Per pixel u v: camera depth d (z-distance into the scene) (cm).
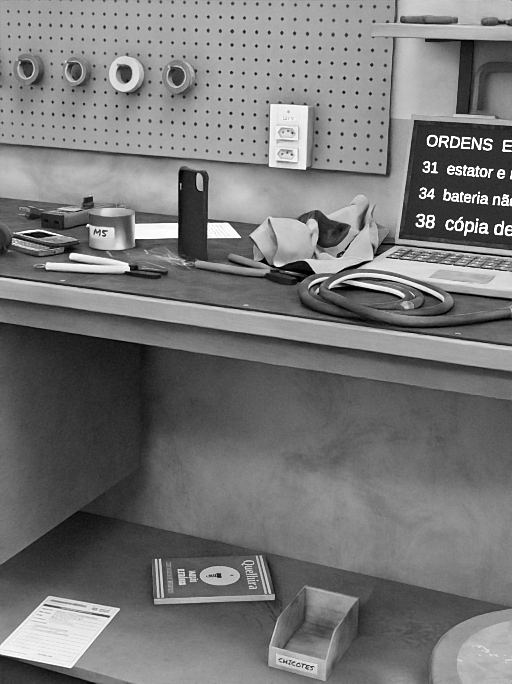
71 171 240.2
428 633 208.3
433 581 229.5
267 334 160.8
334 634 194.1
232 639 204.9
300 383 230.6
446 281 173.1
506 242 190.5
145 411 247.7
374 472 228.8
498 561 222.7
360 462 229.5
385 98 206.9
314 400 230.3
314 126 213.7
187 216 191.1
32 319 181.2
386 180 212.7
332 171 216.6
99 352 218.5
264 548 244.0
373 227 188.6
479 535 222.9
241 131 220.0
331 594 206.8
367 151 210.7
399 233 197.7
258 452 238.7
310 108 210.8
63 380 208.0
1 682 225.2
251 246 203.8
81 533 244.3
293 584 224.8
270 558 235.1
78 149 238.2
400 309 159.1
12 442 195.6
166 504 251.6
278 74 214.0
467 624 134.4
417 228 196.4
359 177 214.7
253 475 240.6
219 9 215.6
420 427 222.3
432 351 151.4
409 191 197.0
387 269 180.1
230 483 243.4
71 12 228.6
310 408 231.1
